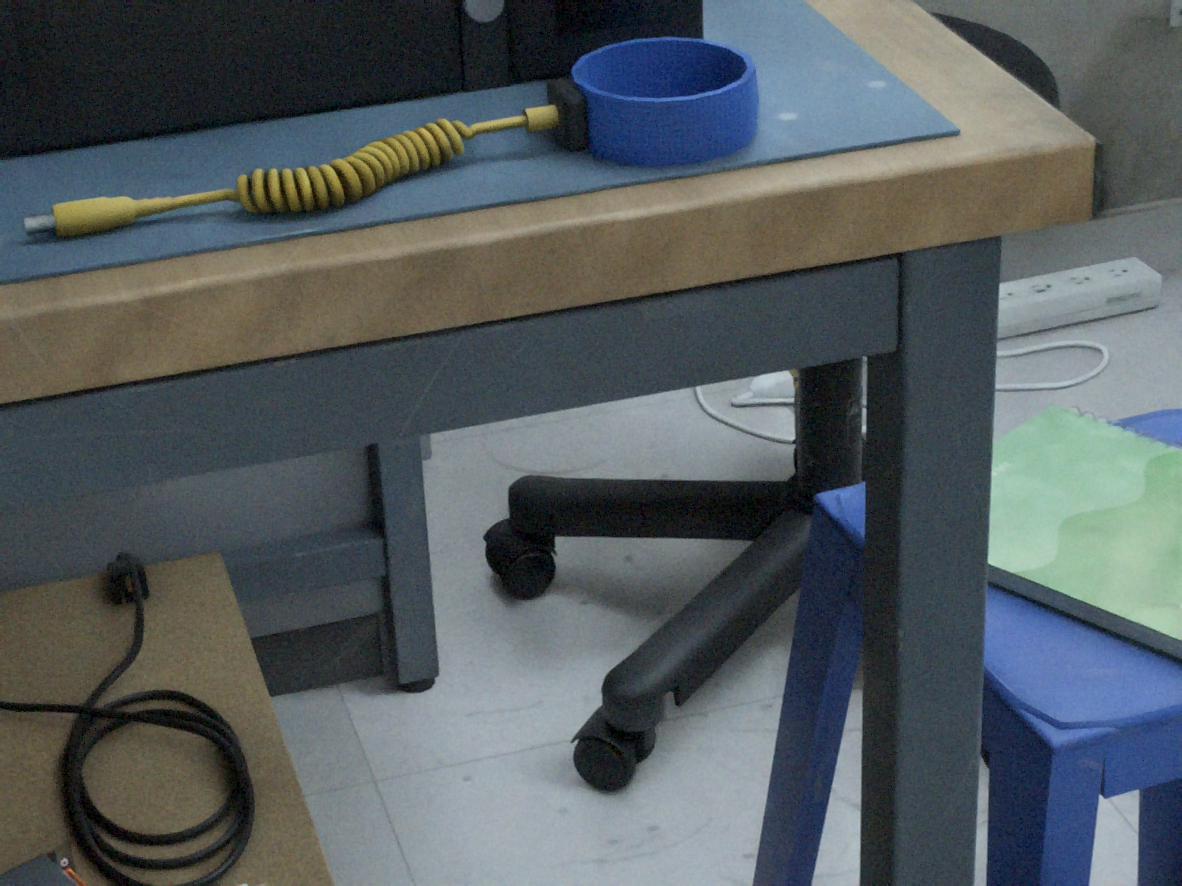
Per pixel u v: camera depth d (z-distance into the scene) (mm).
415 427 796
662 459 2387
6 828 1637
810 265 802
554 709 2030
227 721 1735
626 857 1857
